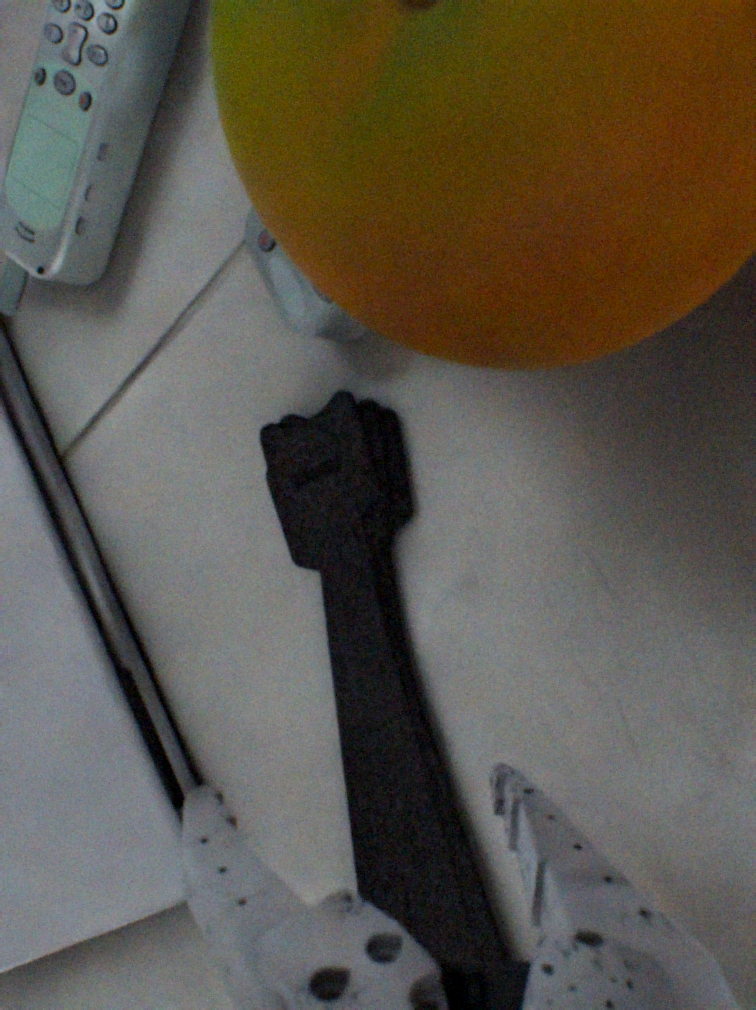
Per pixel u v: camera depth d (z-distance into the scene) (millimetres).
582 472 200
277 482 247
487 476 215
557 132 93
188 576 285
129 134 269
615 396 194
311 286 215
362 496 230
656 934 129
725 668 185
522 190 97
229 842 156
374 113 99
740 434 179
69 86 263
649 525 192
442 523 224
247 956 128
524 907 220
